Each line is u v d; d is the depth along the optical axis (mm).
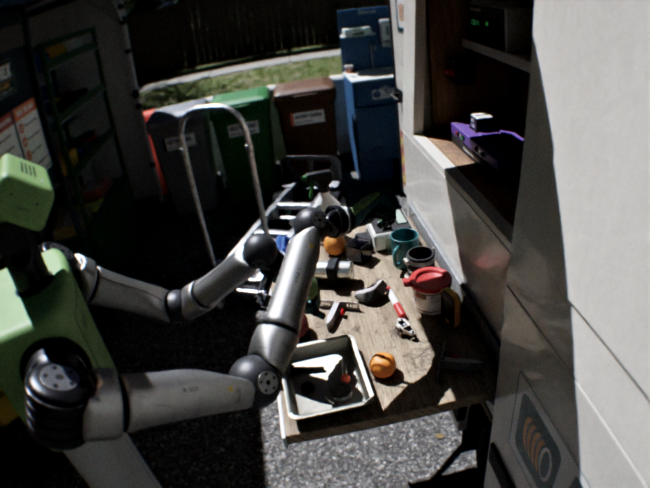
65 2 3258
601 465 627
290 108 3717
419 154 1533
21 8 1779
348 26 3944
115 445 875
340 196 3531
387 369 1103
